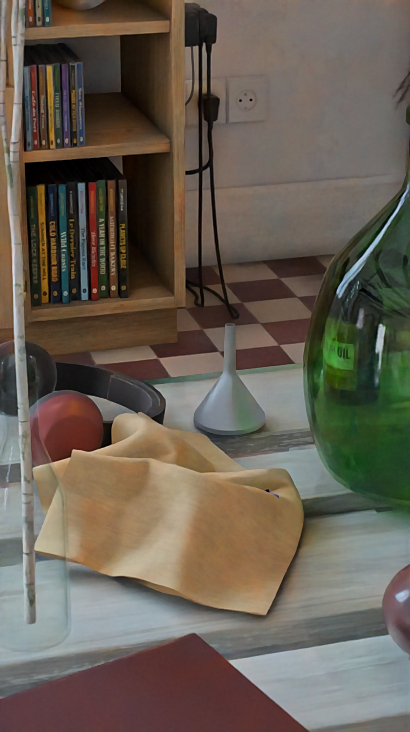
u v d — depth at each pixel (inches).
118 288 97.64
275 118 112.48
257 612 48.57
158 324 100.43
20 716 41.81
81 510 51.85
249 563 51.13
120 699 42.53
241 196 113.52
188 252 113.79
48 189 93.78
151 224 101.64
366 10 111.36
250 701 42.46
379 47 112.66
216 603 49.09
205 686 43.09
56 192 94.09
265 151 113.21
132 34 101.18
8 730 41.25
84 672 43.69
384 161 116.09
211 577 49.98
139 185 103.72
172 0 90.94
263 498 52.48
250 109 111.30
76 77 91.45
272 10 109.46
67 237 95.07
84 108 101.71
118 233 95.98
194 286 110.83
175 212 95.78
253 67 110.62
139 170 103.27
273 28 109.96
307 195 114.90
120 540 51.60
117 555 51.30
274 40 110.31
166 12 92.51
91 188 94.33
